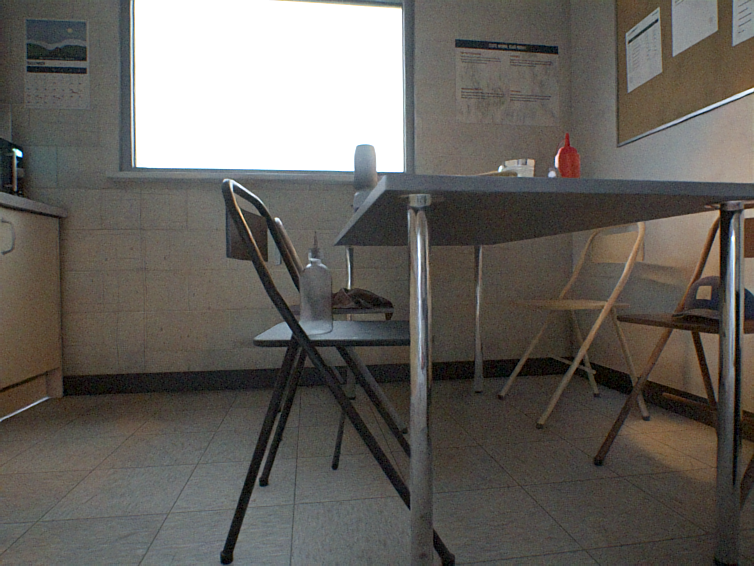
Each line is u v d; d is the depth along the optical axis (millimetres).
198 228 2345
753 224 1364
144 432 1734
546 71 2590
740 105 1582
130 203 2296
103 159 2273
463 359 2560
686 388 1840
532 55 2576
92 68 2256
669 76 1888
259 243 1220
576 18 2550
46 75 2224
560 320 2637
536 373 2617
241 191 1048
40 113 2226
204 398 2210
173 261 2331
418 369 789
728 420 885
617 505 1153
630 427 1729
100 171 2272
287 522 1097
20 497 1218
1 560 942
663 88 1922
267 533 1050
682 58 1818
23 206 1887
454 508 1155
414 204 784
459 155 2531
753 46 1518
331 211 2439
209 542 1015
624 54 2156
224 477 1345
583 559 938
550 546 986
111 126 2275
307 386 2431
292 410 2006
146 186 2305
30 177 2226
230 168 2385
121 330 2303
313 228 2427
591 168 2448
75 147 2253
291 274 1290
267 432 936
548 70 2592
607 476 1319
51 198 2242
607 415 1878
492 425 1780
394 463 1436
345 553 972
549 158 2606
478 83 2535
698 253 1774
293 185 2408
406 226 1307
